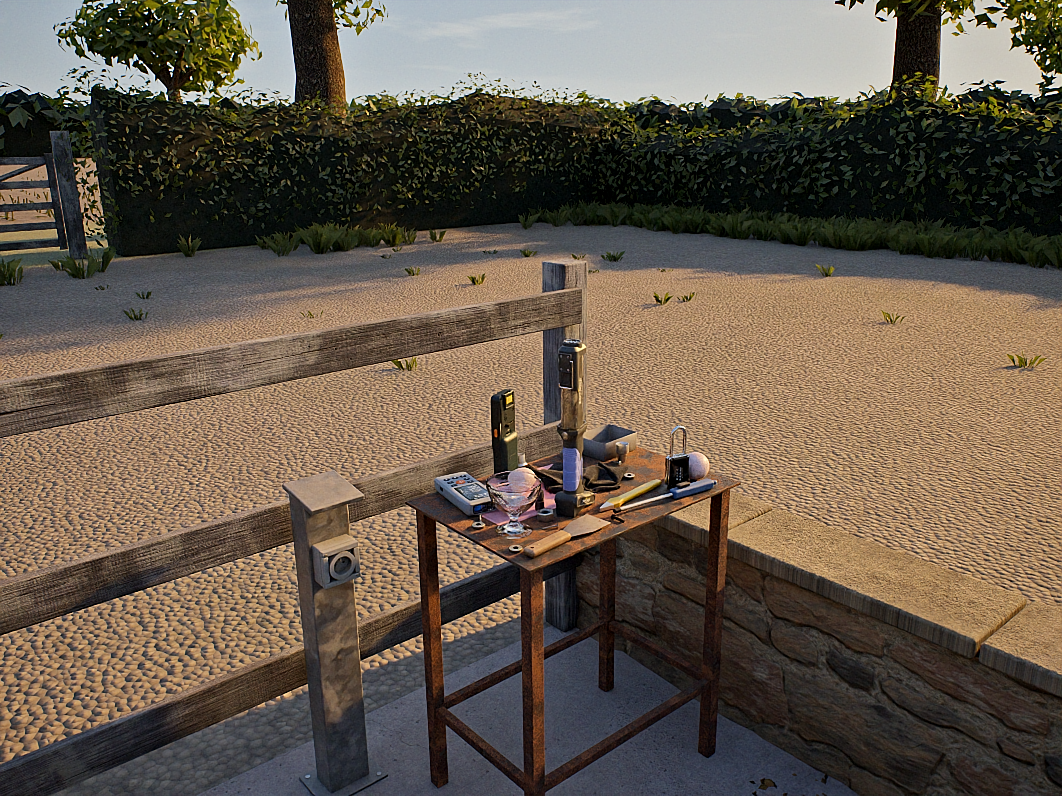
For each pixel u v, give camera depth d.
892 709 1.852
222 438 4.349
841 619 1.900
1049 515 3.361
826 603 1.922
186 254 11.079
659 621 2.339
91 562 1.628
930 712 1.776
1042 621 1.712
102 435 4.416
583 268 2.325
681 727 2.177
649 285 8.569
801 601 1.967
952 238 10.092
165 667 2.467
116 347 6.292
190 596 2.848
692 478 1.881
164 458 4.086
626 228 13.765
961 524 3.294
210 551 1.777
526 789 1.689
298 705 2.294
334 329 1.854
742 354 5.859
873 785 1.918
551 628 2.621
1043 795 1.636
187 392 1.677
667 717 2.215
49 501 3.615
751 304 7.557
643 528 2.329
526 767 1.673
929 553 3.072
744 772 2.021
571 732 2.164
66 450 4.209
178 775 2.047
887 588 1.843
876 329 6.544
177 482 3.798
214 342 6.407
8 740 2.174
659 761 2.060
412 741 2.140
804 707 2.016
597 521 1.680
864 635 1.863
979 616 1.733
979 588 1.838
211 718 1.860
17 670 2.462
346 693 1.931
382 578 2.948
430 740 1.963
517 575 2.373
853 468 3.855
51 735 2.191
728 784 1.985
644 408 4.735
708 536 2.117
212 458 4.078
